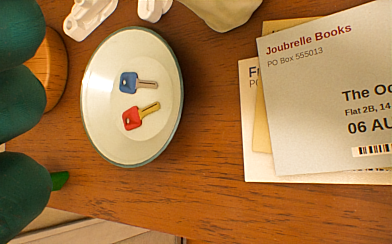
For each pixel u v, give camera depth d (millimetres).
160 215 365
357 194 261
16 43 62
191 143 345
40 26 65
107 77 396
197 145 341
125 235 1056
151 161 373
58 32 465
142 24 382
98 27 422
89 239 948
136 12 387
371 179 254
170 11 361
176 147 355
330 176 269
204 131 336
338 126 261
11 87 74
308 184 281
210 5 274
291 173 281
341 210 267
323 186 275
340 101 261
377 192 254
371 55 250
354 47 256
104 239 990
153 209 371
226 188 323
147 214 375
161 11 355
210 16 301
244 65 311
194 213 342
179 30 354
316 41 271
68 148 451
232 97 320
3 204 76
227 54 324
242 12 297
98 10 406
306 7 284
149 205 374
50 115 473
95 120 395
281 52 286
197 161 341
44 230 842
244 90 310
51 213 877
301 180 282
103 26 417
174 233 355
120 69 391
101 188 416
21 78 76
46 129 478
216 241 328
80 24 422
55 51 436
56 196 464
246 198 311
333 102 263
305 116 275
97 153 420
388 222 250
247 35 312
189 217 345
